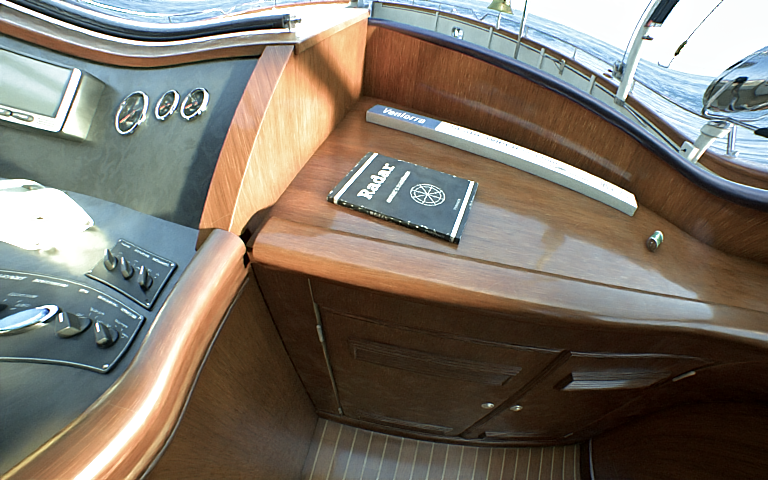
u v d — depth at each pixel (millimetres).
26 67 404
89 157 407
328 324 491
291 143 469
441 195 495
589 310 338
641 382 487
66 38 423
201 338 303
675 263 457
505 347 448
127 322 253
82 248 316
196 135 394
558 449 935
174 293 274
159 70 419
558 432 805
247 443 433
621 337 390
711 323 322
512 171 599
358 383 663
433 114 753
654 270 438
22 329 229
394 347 497
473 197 500
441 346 473
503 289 349
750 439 495
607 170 602
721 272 452
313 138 552
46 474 158
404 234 440
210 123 395
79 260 301
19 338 228
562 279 367
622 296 353
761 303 398
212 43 419
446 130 638
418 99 748
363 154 583
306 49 414
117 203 392
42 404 197
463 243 439
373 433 989
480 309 352
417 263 364
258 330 470
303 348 585
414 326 454
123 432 173
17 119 391
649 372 462
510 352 454
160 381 209
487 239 450
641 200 586
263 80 377
